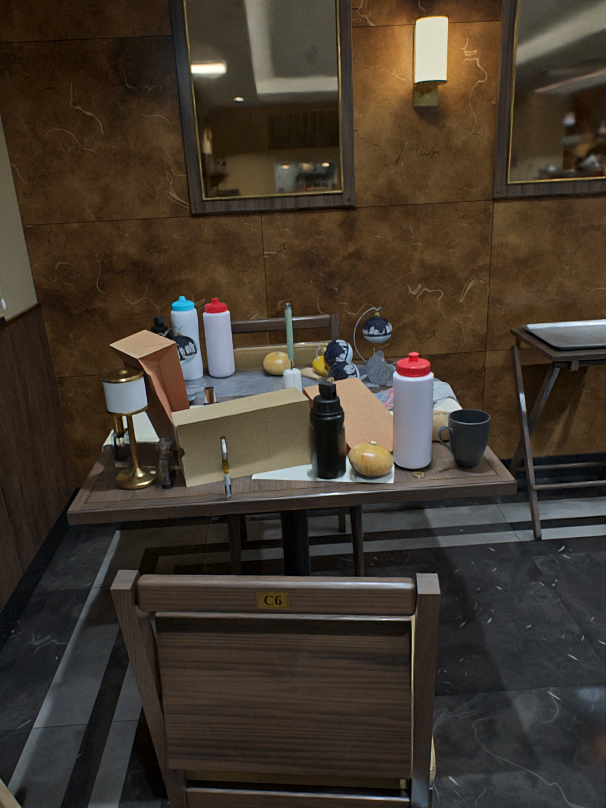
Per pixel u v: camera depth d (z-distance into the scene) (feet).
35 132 7.442
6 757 5.227
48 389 8.195
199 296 8.205
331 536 8.119
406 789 3.269
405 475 4.303
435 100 7.513
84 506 4.113
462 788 4.772
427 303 8.396
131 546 8.128
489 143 7.748
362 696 2.841
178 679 2.912
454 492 4.159
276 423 4.384
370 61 7.370
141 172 7.653
